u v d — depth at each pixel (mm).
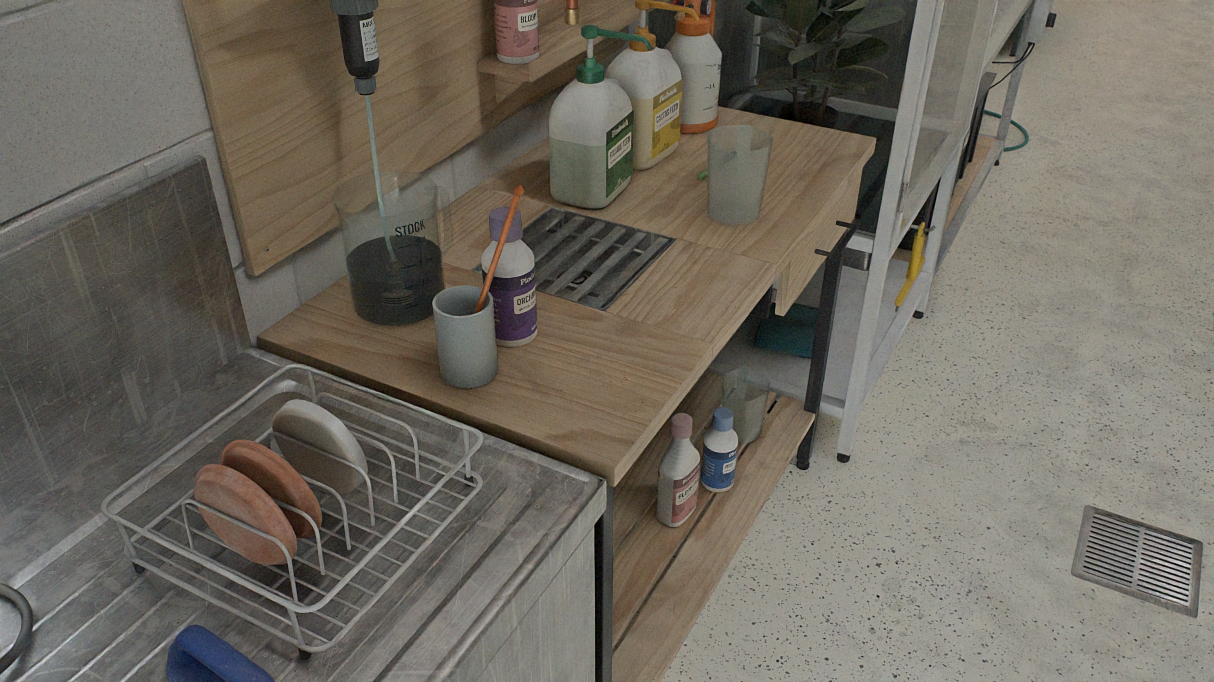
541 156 1986
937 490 2505
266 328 1489
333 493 1074
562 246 1790
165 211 1248
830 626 2159
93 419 1239
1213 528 2401
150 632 1040
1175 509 2453
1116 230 3616
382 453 1270
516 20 1682
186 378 1356
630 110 1782
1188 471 2566
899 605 2206
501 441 1278
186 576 1103
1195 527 2404
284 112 1376
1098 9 5792
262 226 1399
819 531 2389
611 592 1440
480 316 1307
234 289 1388
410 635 1038
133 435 1288
